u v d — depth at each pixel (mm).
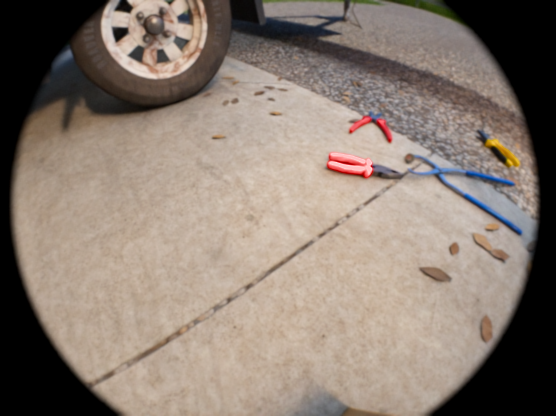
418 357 285
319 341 307
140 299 345
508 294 331
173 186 517
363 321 323
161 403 252
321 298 348
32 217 456
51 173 562
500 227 429
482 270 367
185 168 560
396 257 392
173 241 419
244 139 643
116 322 319
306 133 662
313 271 378
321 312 334
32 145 677
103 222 448
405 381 266
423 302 337
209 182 525
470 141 650
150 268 382
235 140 640
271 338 311
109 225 443
